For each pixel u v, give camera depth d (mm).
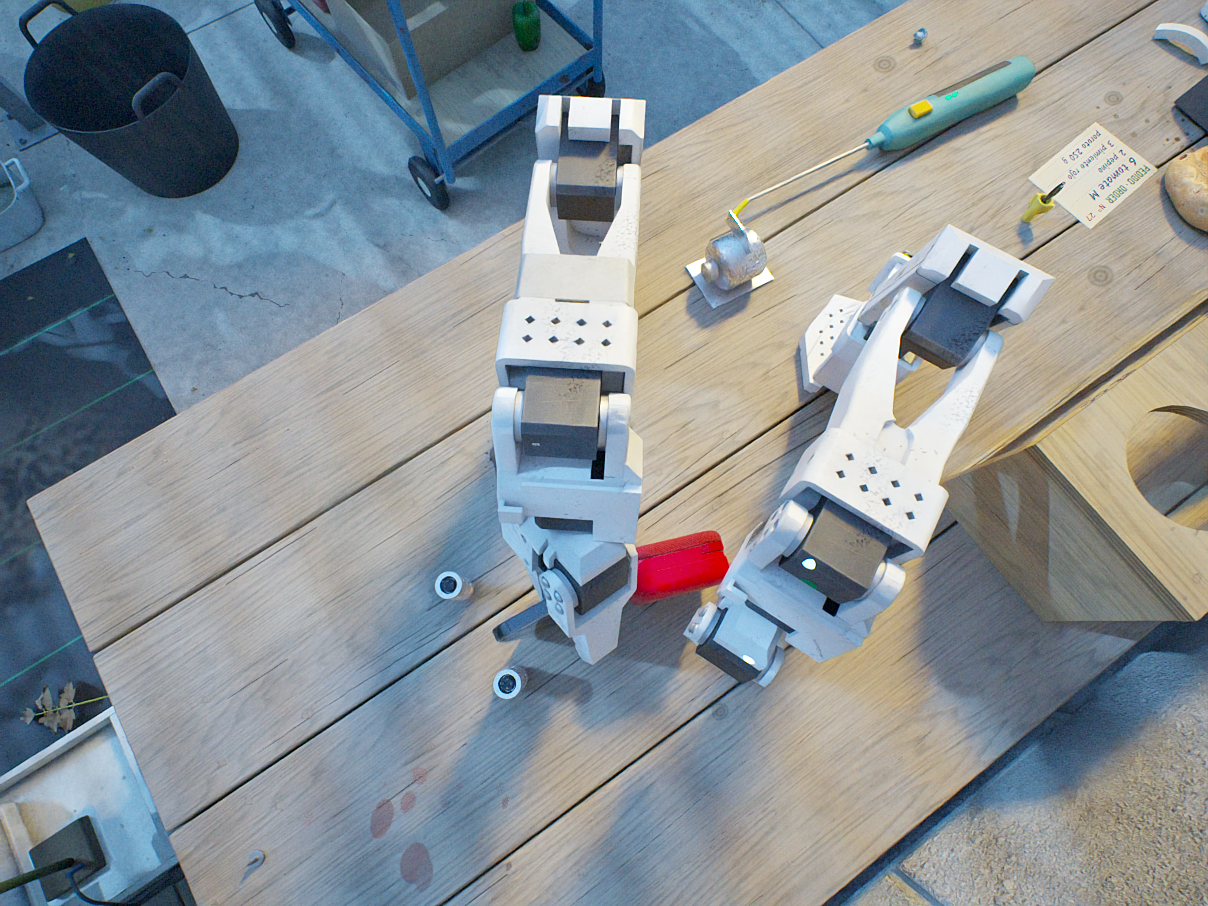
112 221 1564
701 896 419
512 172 1599
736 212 545
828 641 259
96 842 818
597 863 425
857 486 233
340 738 447
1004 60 615
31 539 1340
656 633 466
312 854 427
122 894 867
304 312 1491
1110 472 370
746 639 280
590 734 447
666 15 1742
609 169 281
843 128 593
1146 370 388
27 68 1371
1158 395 384
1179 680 447
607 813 433
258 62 1703
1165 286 545
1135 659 511
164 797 437
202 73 1427
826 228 563
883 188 574
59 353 1461
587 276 248
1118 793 388
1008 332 533
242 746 446
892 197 572
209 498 496
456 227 1554
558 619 284
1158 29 614
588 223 372
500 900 419
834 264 552
